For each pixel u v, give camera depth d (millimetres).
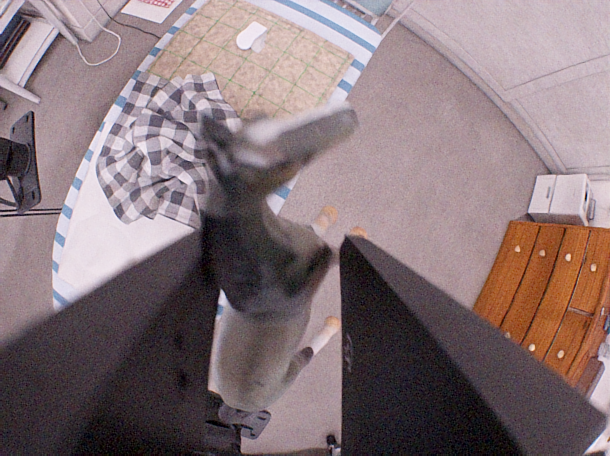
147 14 1099
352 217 1346
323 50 422
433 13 1122
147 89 376
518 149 1525
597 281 745
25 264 1062
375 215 1365
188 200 401
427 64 1377
